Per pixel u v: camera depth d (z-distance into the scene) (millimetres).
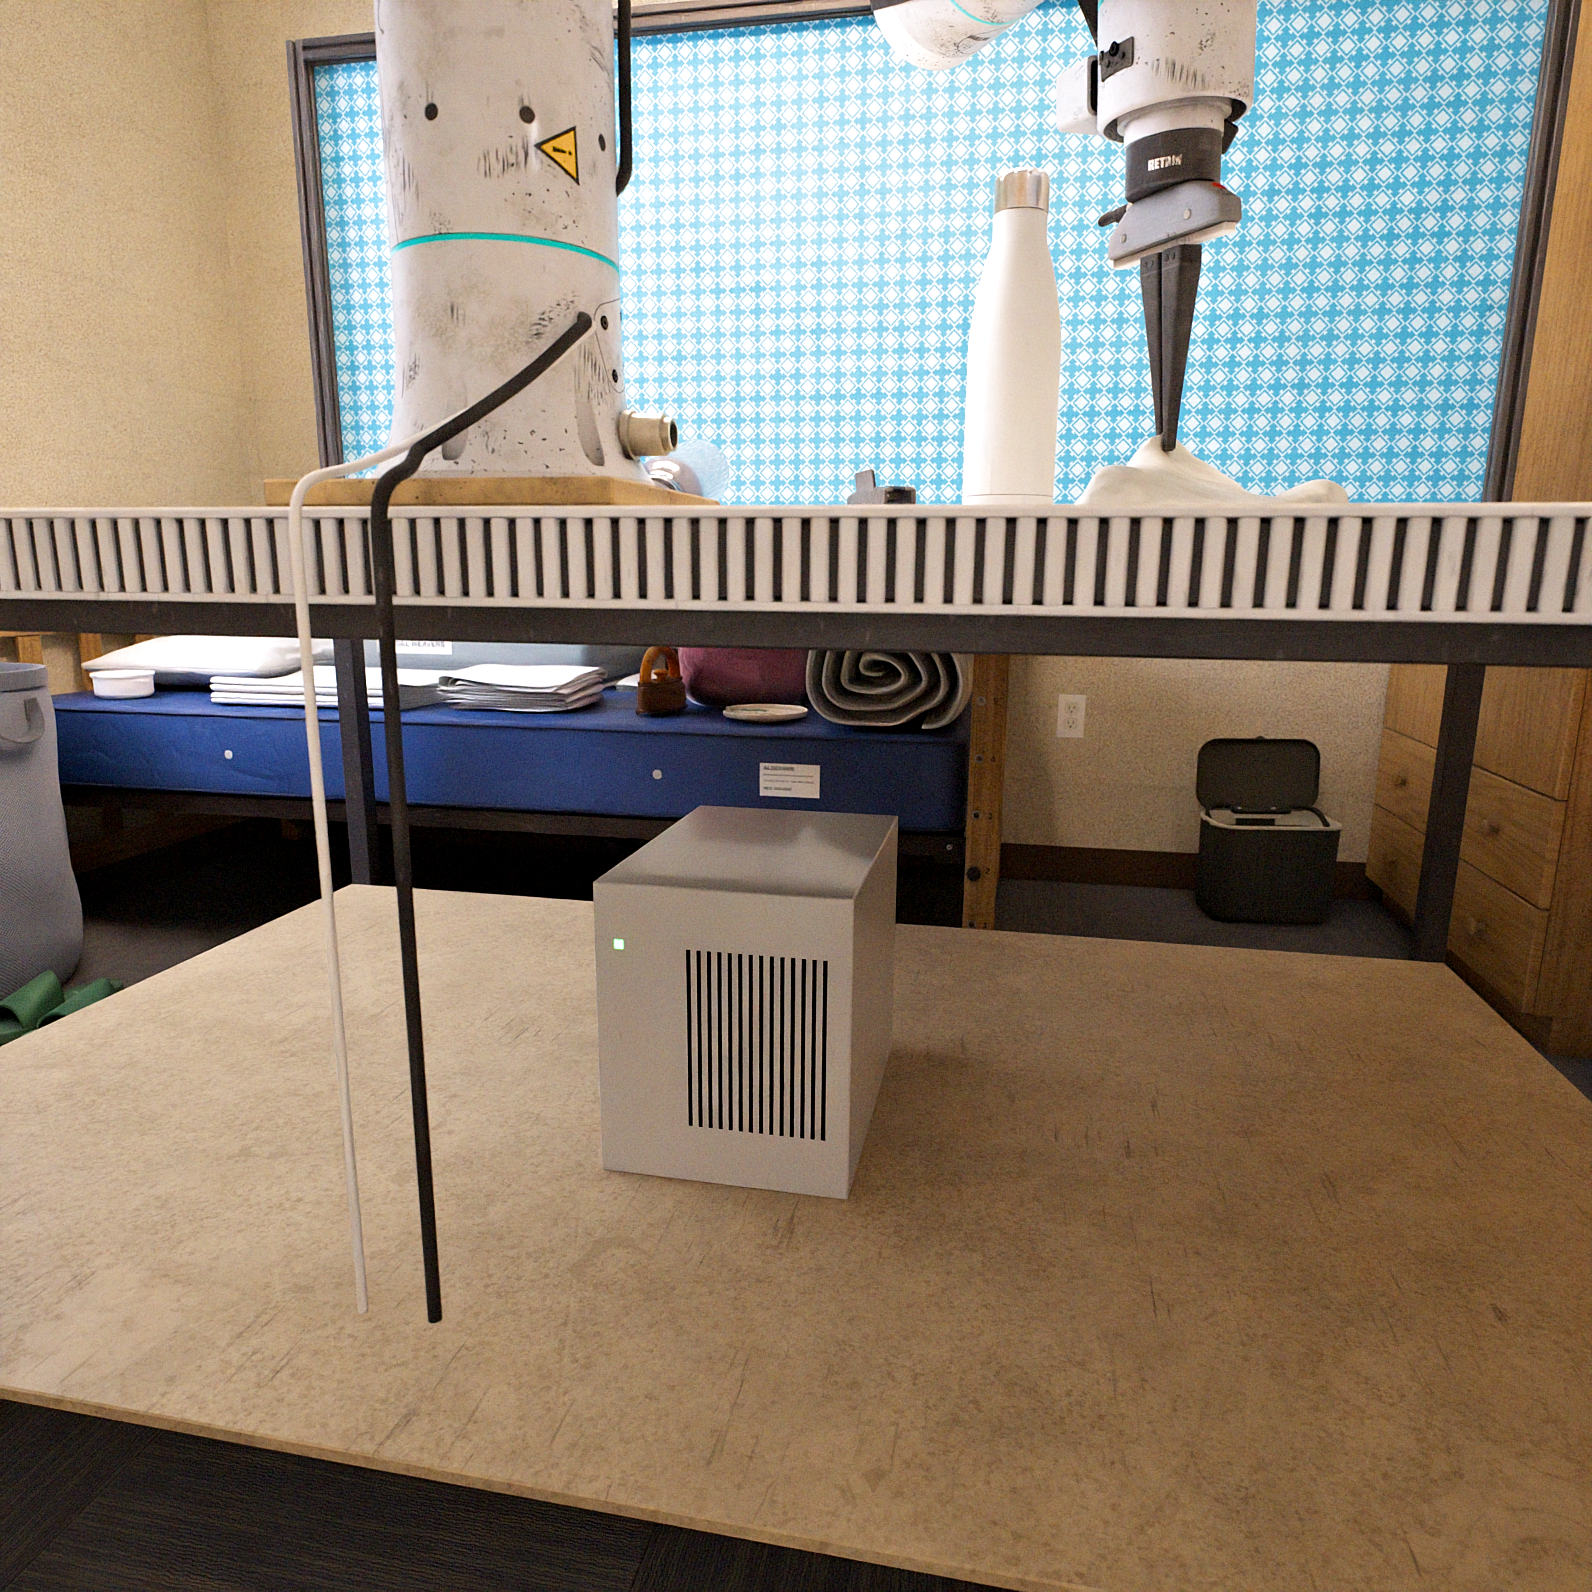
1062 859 2904
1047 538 450
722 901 994
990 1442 746
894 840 1272
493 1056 1327
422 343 568
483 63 533
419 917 1850
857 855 1117
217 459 3009
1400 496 1600
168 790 2228
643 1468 722
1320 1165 1099
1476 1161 1109
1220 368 1613
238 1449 1024
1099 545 449
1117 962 1665
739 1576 899
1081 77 728
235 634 581
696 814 1297
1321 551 430
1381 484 1601
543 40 540
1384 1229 992
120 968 2238
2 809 1961
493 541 498
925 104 1620
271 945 1708
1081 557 448
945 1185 1057
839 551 468
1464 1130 1170
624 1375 805
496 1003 1489
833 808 1954
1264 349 1596
